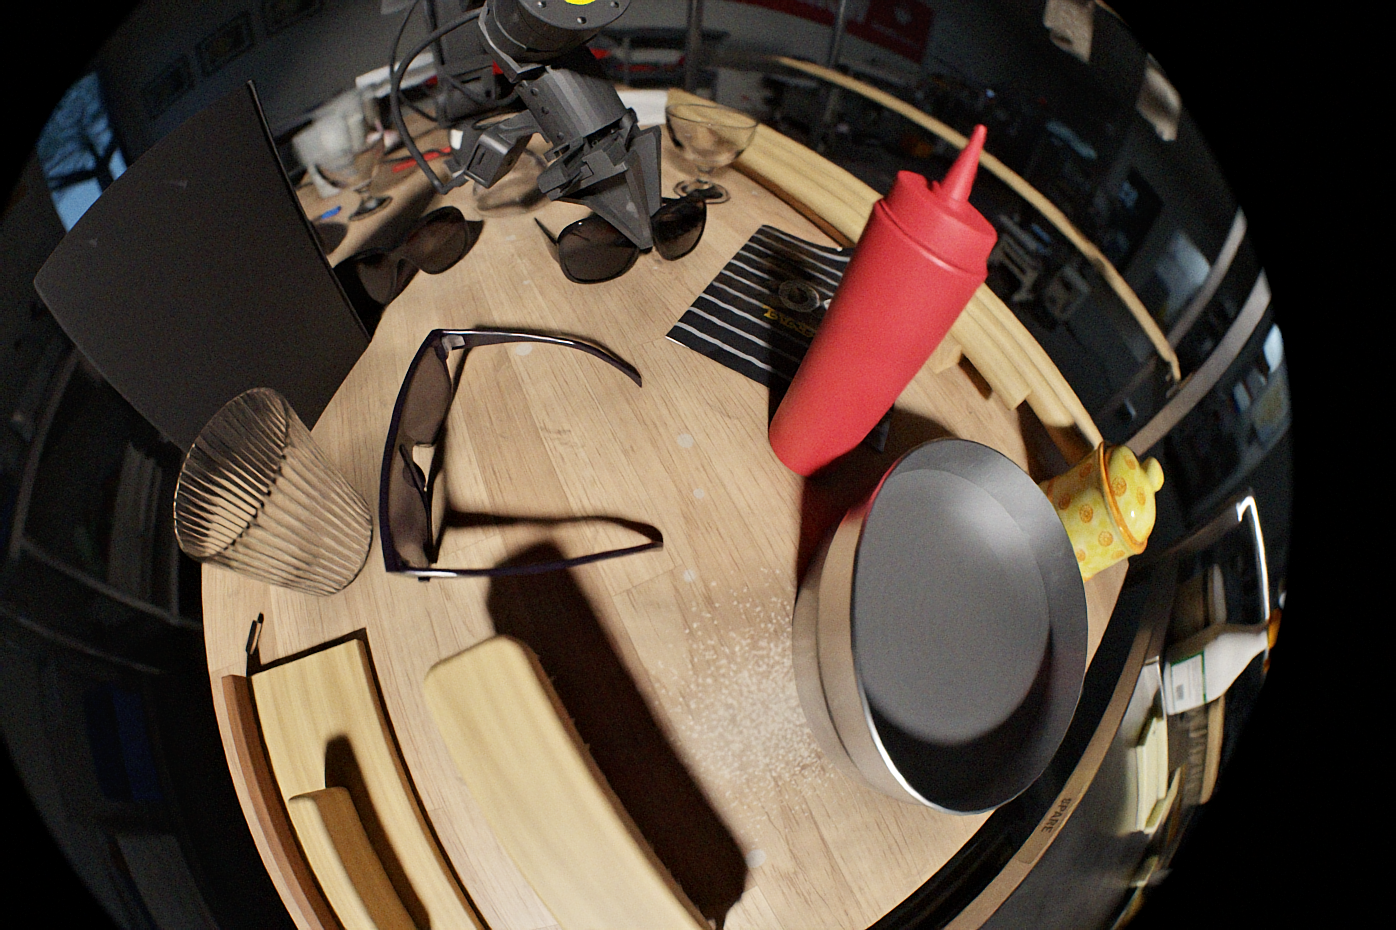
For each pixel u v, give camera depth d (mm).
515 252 343
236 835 547
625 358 279
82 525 485
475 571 170
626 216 262
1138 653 133
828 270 338
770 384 269
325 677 172
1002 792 100
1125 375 1617
